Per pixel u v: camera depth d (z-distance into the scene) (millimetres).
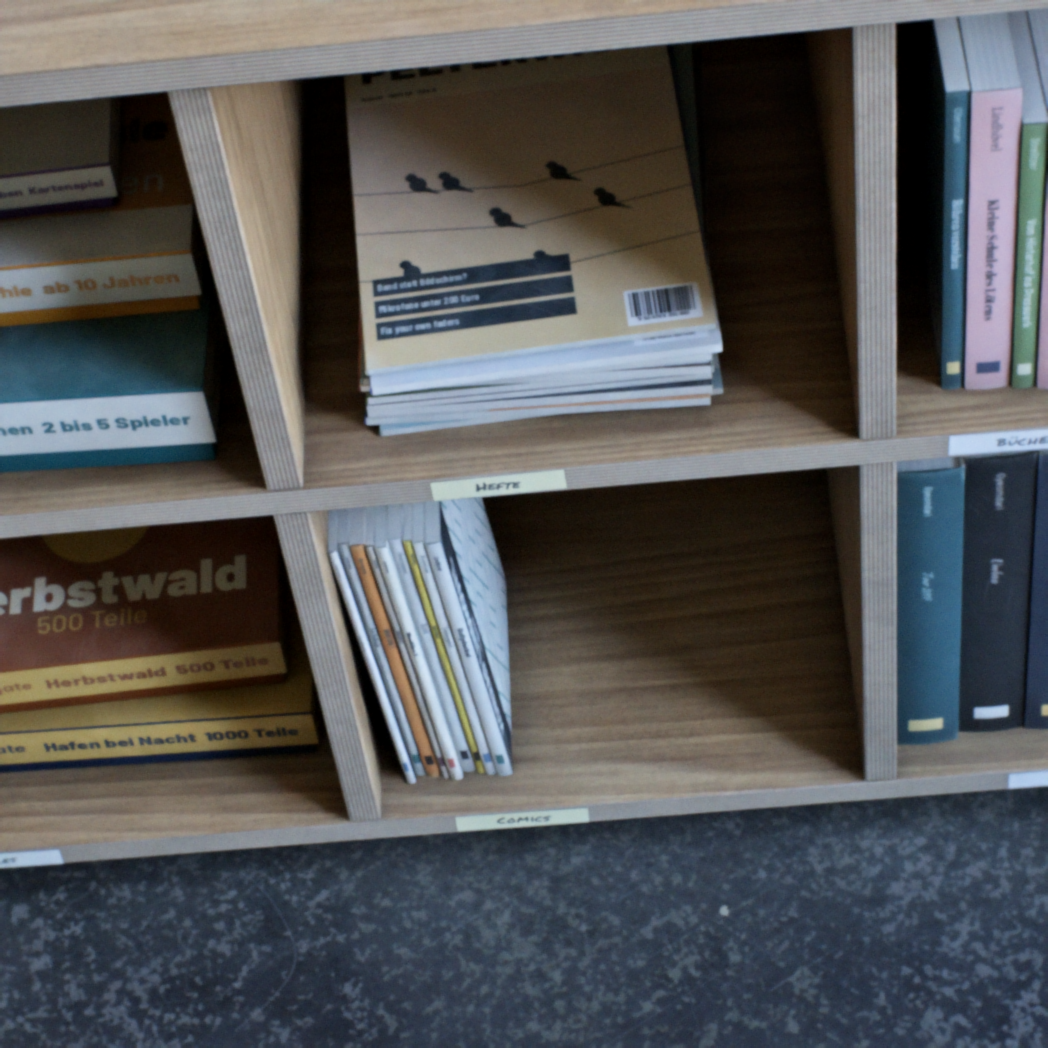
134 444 1817
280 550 2122
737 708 2114
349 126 1925
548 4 1529
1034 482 1879
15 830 2110
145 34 1546
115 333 1813
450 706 2043
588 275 1819
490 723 2049
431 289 1825
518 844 2146
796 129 1966
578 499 2250
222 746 2112
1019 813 2119
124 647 2064
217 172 1611
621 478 1811
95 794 2123
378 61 1537
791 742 2090
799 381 1826
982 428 1787
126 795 2120
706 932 2084
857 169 1621
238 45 1533
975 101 1630
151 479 1829
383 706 2031
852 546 1965
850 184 1669
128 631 2072
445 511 1943
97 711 2100
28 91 1546
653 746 2100
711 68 2011
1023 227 1701
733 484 2244
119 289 1798
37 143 1787
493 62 1950
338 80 2041
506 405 1820
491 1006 2064
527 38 1527
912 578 1938
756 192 1932
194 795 2114
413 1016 2065
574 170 1878
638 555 2210
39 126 1796
